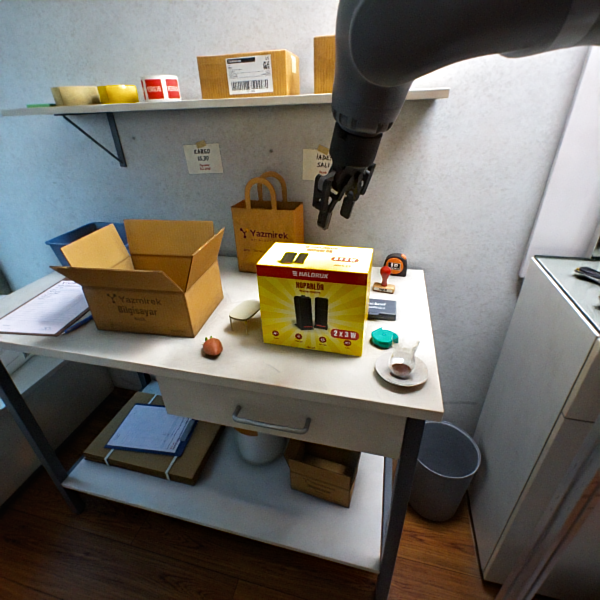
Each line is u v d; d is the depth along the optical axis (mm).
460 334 1212
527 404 916
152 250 967
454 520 1297
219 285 966
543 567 728
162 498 1197
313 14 880
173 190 1222
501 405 1094
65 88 959
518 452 942
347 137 505
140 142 1166
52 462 1218
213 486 1228
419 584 1131
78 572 1196
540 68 821
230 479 1249
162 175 1205
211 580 1161
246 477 1254
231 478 1252
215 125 1076
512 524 943
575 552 934
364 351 767
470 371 1275
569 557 950
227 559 1213
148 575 1180
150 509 1173
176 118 1096
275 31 918
